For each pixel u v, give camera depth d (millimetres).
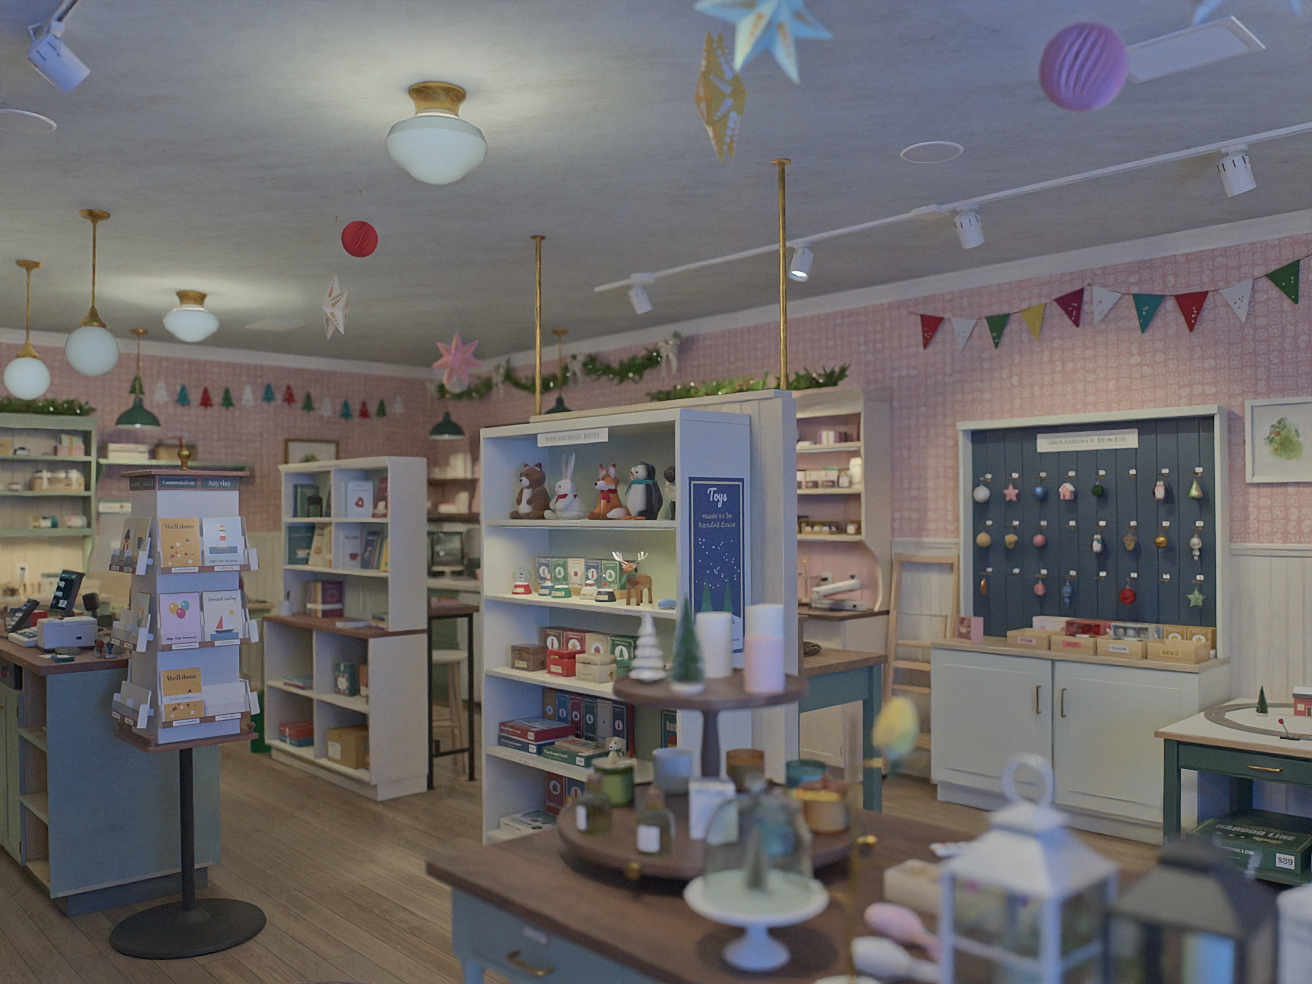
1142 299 4910
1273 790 4489
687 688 2019
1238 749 3769
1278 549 4478
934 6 2604
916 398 5832
